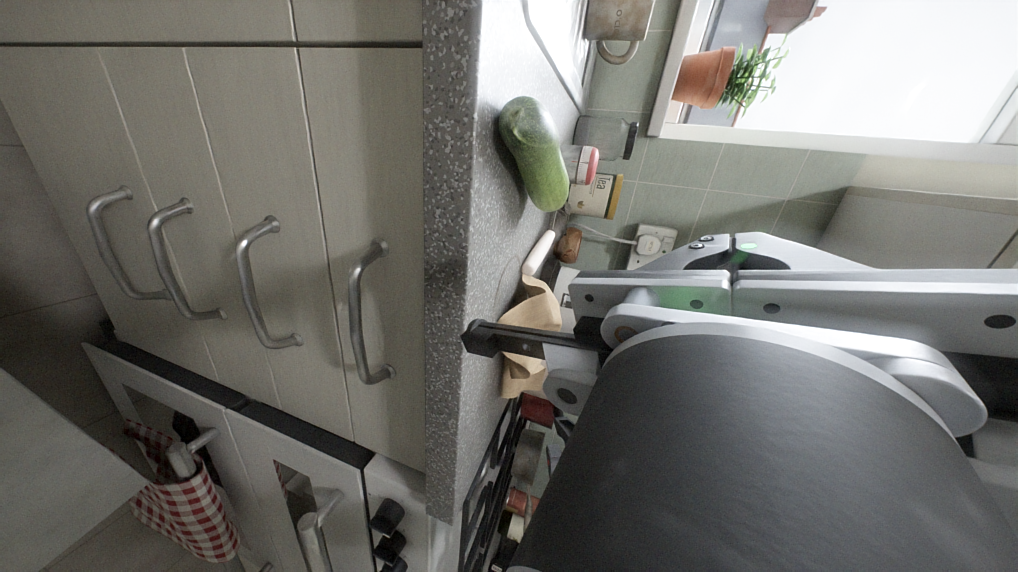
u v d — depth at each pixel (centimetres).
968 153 61.9
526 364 35.9
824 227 62.1
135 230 42.6
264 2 24.1
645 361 5.4
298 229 31.9
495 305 31.7
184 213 37.4
